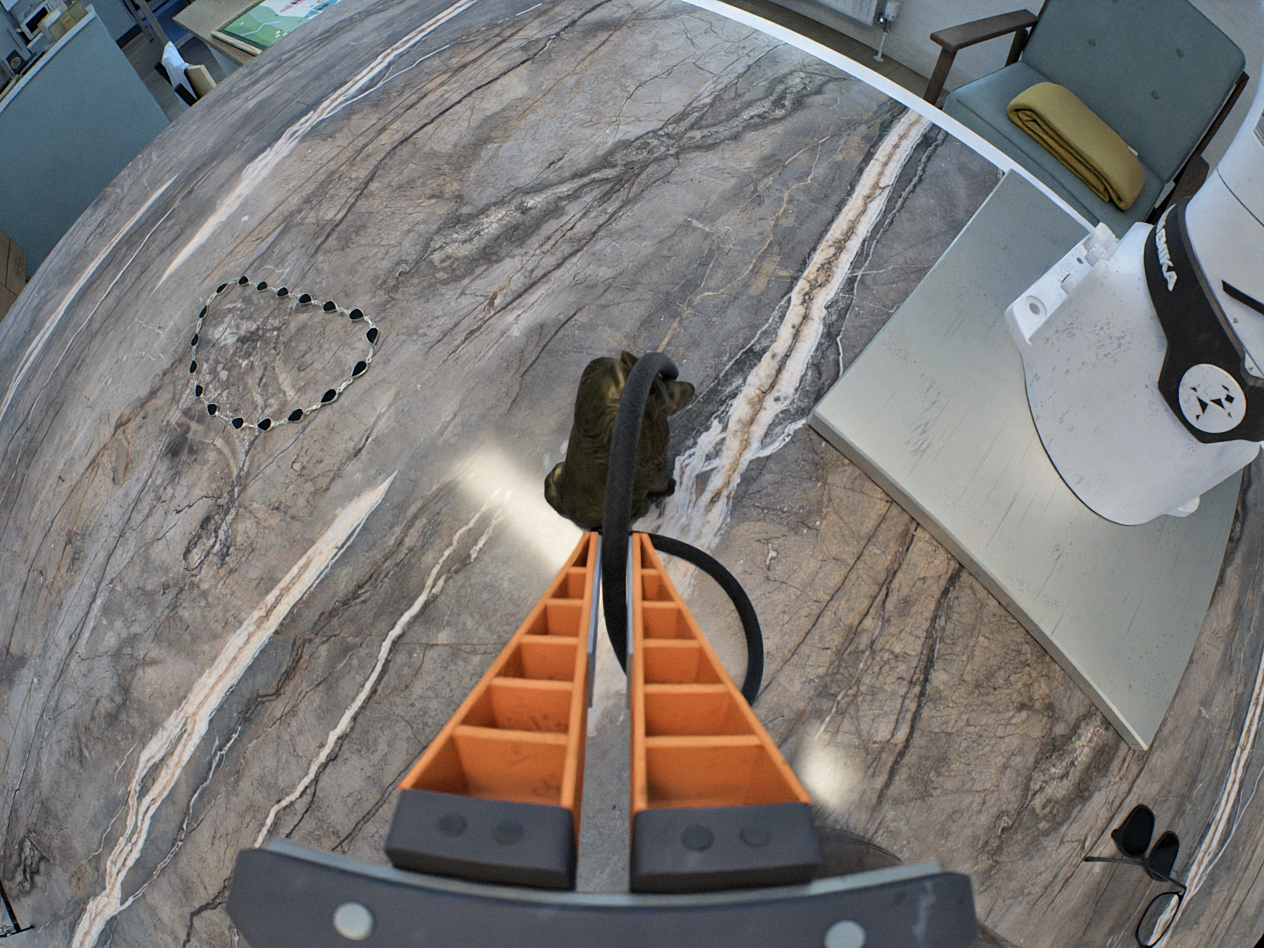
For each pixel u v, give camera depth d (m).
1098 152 0.842
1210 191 0.122
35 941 0.169
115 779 0.241
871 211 0.336
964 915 0.056
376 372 0.319
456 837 0.074
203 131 0.450
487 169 0.368
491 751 0.096
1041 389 0.259
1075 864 0.194
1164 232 0.157
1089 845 0.196
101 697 0.260
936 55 1.512
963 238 0.307
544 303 0.325
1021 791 0.217
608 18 0.434
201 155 0.431
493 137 0.380
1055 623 0.230
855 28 1.662
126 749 0.249
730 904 0.064
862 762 0.234
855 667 0.250
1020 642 0.244
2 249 1.304
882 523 0.271
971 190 0.341
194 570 0.287
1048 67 0.997
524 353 0.315
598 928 0.060
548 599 0.134
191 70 0.632
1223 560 0.237
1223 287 0.124
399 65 0.435
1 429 0.349
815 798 0.231
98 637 0.275
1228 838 0.164
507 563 0.278
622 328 0.316
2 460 0.336
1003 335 0.283
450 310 0.329
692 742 0.095
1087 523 0.244
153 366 0.341
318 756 0.249
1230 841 0.162
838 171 0.349
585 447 0.228
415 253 0.346
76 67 1.239
